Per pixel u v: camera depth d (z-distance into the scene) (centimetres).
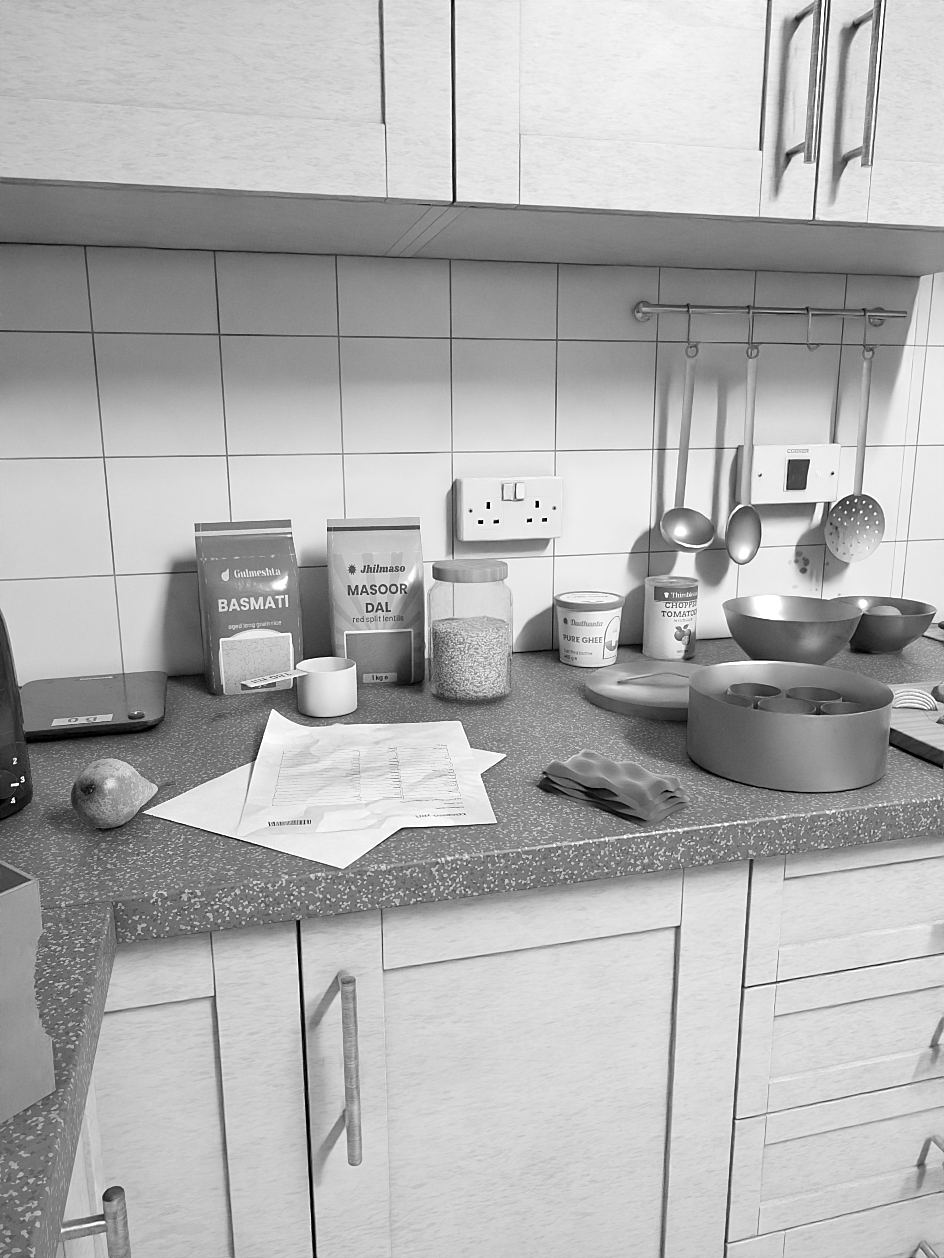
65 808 82.6
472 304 124.8
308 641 128.9
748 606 134.4
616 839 76.4
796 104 97.8
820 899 87.0
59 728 98.7
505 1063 82.1
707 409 136.4
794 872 84.8
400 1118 80.6
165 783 85.7
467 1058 81.0
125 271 113.5
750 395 131.5
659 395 134.1
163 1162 75.8
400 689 118.6
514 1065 82.3
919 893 89.8
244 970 73.3
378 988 76.7
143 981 71.5
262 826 78.2
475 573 109.0
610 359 131.2
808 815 80.8
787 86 97.1
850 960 88.7
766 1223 93.2
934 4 99.9
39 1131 45.0
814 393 140.2
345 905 71.6
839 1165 94.9
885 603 142.5
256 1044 75.0
